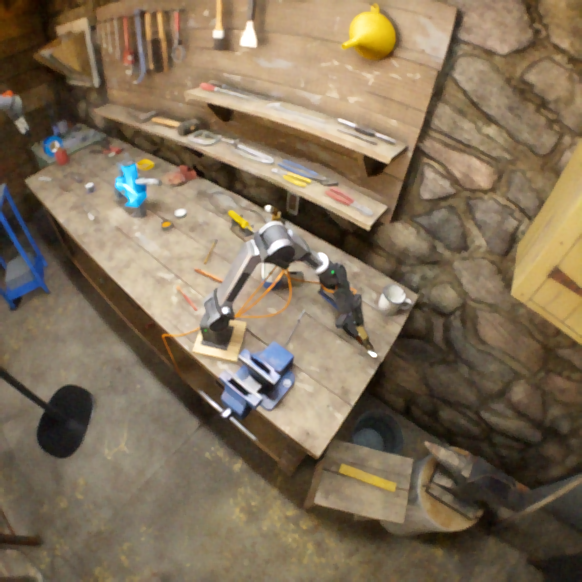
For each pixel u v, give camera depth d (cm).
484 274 92.9
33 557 100.8
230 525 132.1
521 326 93.1
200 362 93.3
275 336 100.5
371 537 130.6
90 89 184.9
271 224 74.2
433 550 124.0
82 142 194.4
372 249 120.6
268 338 99.9
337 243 132.5
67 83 197.9
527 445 120.5
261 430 147.0
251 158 113.0
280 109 91.6
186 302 106.6
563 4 32.9
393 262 118.7
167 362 168.4
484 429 137.5
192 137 123.9
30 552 102.2
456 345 118.6
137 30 110.9
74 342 189.1
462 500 98.2
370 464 107.2
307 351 97.8
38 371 171.8
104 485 136.0
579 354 79.3
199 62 108.8
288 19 77.2
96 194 147.8
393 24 61.9
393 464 107.2
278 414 84.2
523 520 127.9
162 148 173.1
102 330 197.6
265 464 153.9
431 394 150.0
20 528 108.9
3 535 84.3
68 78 187.0
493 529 115.2
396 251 113.0
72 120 233.0
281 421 83.0
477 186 78.4
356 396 88.9
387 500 98.4
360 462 107.7
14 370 169.0
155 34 110.8
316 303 110.3
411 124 78.0
